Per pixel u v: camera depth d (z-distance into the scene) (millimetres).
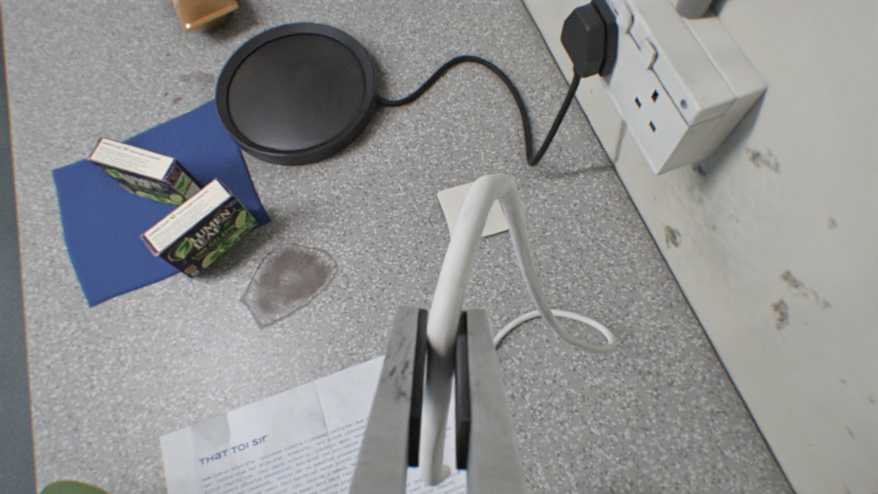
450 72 652
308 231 587
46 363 550
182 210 521
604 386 513
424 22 682
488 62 646
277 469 501
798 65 323
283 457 504
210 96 658
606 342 527
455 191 589
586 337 530
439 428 121
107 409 530
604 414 504
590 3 411
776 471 479
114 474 508
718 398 503
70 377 543
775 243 392
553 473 488
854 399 370
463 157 609
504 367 524
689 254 509
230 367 538
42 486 508
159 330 556
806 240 363
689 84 354
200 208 521
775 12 326
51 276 584
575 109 624
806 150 338
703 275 498
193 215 519
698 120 359
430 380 117
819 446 422
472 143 615
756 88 350
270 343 545
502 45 662
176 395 531
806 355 401
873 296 327
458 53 662
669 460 487
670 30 370
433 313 112
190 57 681
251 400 525
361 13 692
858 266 330
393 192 598
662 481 481
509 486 78
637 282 547
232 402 526
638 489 480
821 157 329
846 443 392
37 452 519
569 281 551
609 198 582
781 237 384
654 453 490
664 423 498
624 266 554
